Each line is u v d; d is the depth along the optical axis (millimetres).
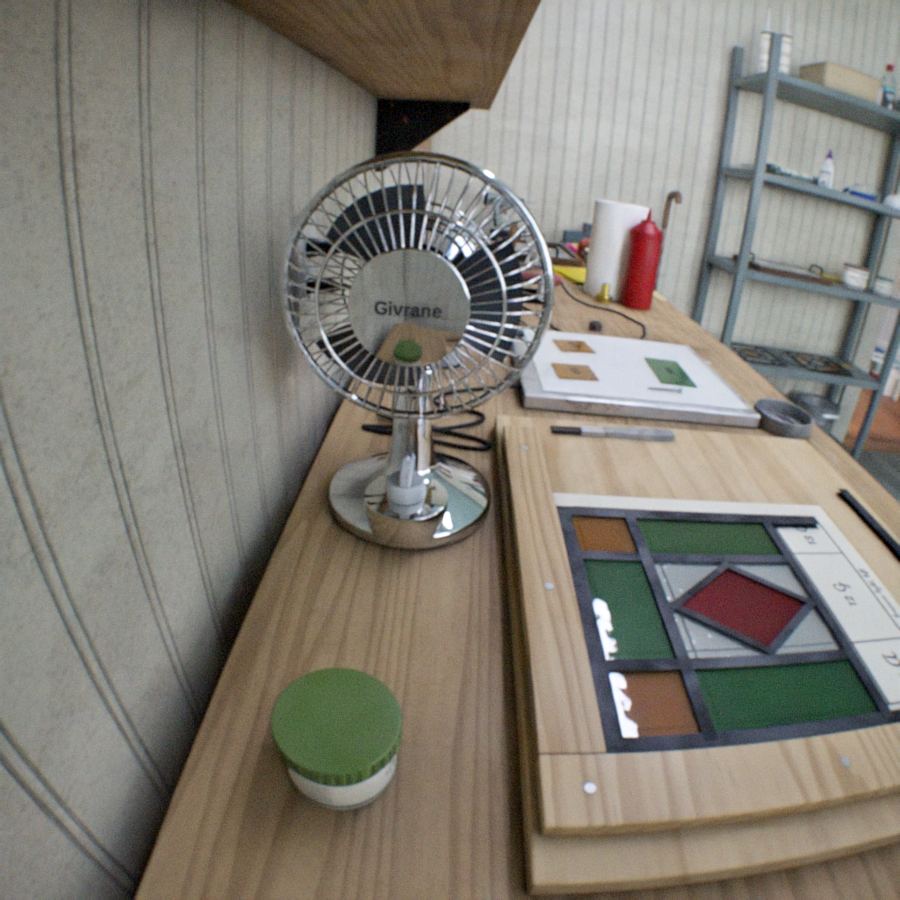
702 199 2116
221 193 333
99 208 207
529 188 2152
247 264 398
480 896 215
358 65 531
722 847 217
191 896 199
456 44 413
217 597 382
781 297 2283
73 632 208
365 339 362
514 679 341
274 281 466
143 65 214
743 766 247
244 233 383
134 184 231
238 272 382
